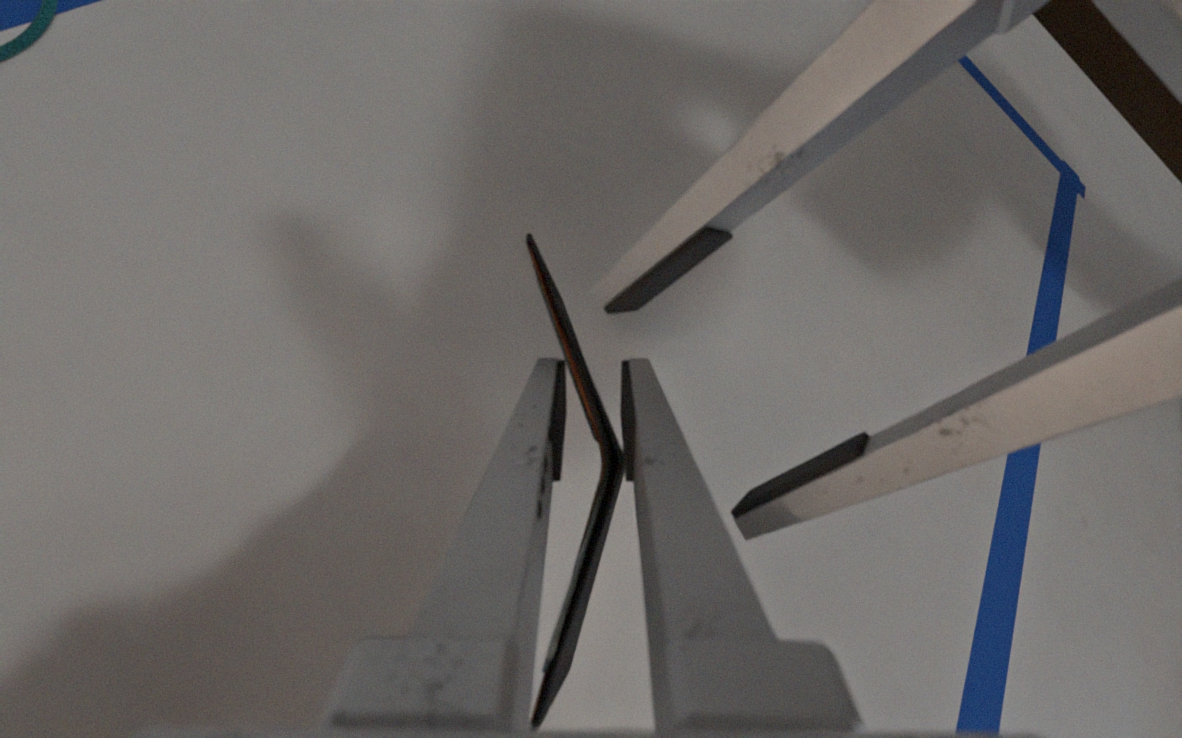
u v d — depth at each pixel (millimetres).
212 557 204
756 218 407
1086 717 374
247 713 193
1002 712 343
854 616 320
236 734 51
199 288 233
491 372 276
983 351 477
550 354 294
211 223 243
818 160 135
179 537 201
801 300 397
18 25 237
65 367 204
